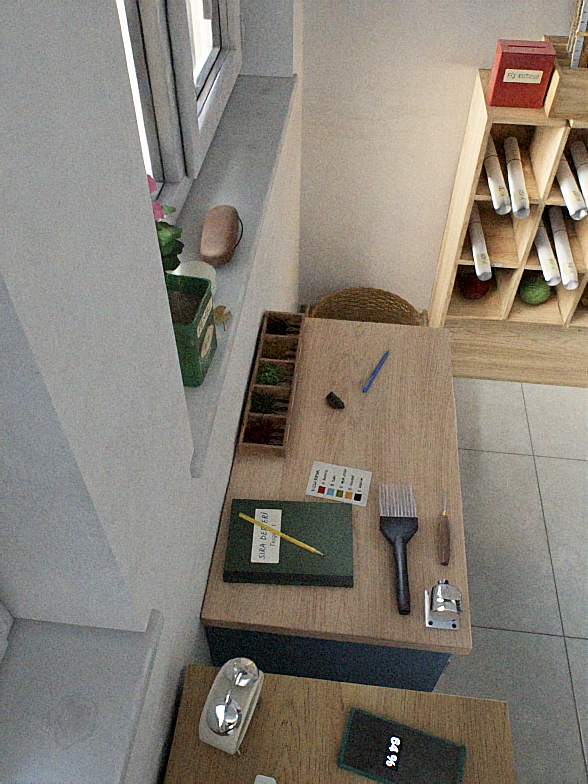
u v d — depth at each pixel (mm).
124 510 602
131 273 564
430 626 1010
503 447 2173
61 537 570
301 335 1411
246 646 1113
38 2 367
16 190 361
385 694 888
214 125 1385
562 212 2147
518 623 1771
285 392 1316
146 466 661
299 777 821
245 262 1158
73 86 420
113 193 506
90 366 490
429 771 818
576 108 1629
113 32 478
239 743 820
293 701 882
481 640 1739
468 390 2344
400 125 2002
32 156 375
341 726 861
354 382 1359
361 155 2088
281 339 1415
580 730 1593
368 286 2470
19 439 467
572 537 1948
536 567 1882
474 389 2348
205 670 908
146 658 694
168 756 887
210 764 830
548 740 1577
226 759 834
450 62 1853
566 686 1662
